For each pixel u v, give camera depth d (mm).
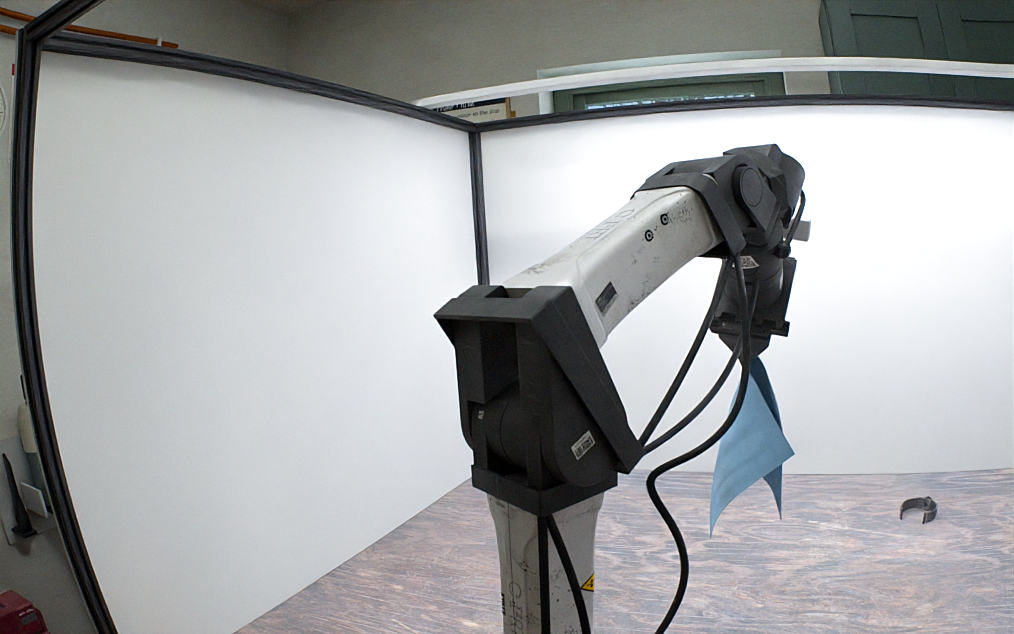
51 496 551
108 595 605
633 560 1001
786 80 1905
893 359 1199
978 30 1399
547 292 387
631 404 1418
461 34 2252
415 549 1085
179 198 741
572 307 386
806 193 1220
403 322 1216
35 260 549
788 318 1271
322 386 1005
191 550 742
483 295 425
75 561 557
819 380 1263
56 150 560
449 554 1062
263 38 2372
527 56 2184
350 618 851
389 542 1116
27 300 528
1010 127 1021
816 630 725
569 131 1379
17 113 497
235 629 793
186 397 757
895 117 1123
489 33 2216
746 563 946
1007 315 1087
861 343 1221
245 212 851
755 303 627
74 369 601
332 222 1026
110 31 1650
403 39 2332
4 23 1297
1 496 1333
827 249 1222
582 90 2289
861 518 1042
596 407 397
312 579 957
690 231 483
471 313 406
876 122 1141
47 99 536
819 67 960
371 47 2382
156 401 712
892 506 1066
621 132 1339
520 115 2226
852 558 902
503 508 433
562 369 381
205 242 786
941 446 1177
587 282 416
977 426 1140
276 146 900
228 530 807
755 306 632
